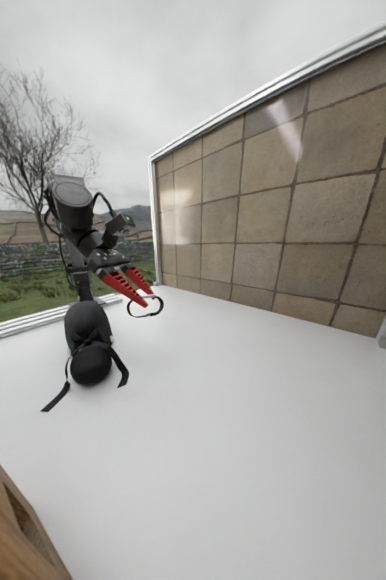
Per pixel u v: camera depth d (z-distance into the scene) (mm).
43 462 224
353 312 494
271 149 526
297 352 430
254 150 560
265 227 606
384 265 423
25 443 246
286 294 618
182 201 842
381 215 402
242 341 487
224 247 748
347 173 424
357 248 451
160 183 914
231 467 214
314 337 492
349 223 449
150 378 365
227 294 804
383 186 386
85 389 342
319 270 528
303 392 316
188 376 367
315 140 448
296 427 257
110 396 324
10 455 231
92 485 201
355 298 483
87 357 343
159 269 1118
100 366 339
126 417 284
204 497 188
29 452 235
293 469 208
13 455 231
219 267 795
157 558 149
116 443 246
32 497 190
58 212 265
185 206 838
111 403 310
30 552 92
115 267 328
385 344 422
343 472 201
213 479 204
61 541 159
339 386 324
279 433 250
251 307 727
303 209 513
